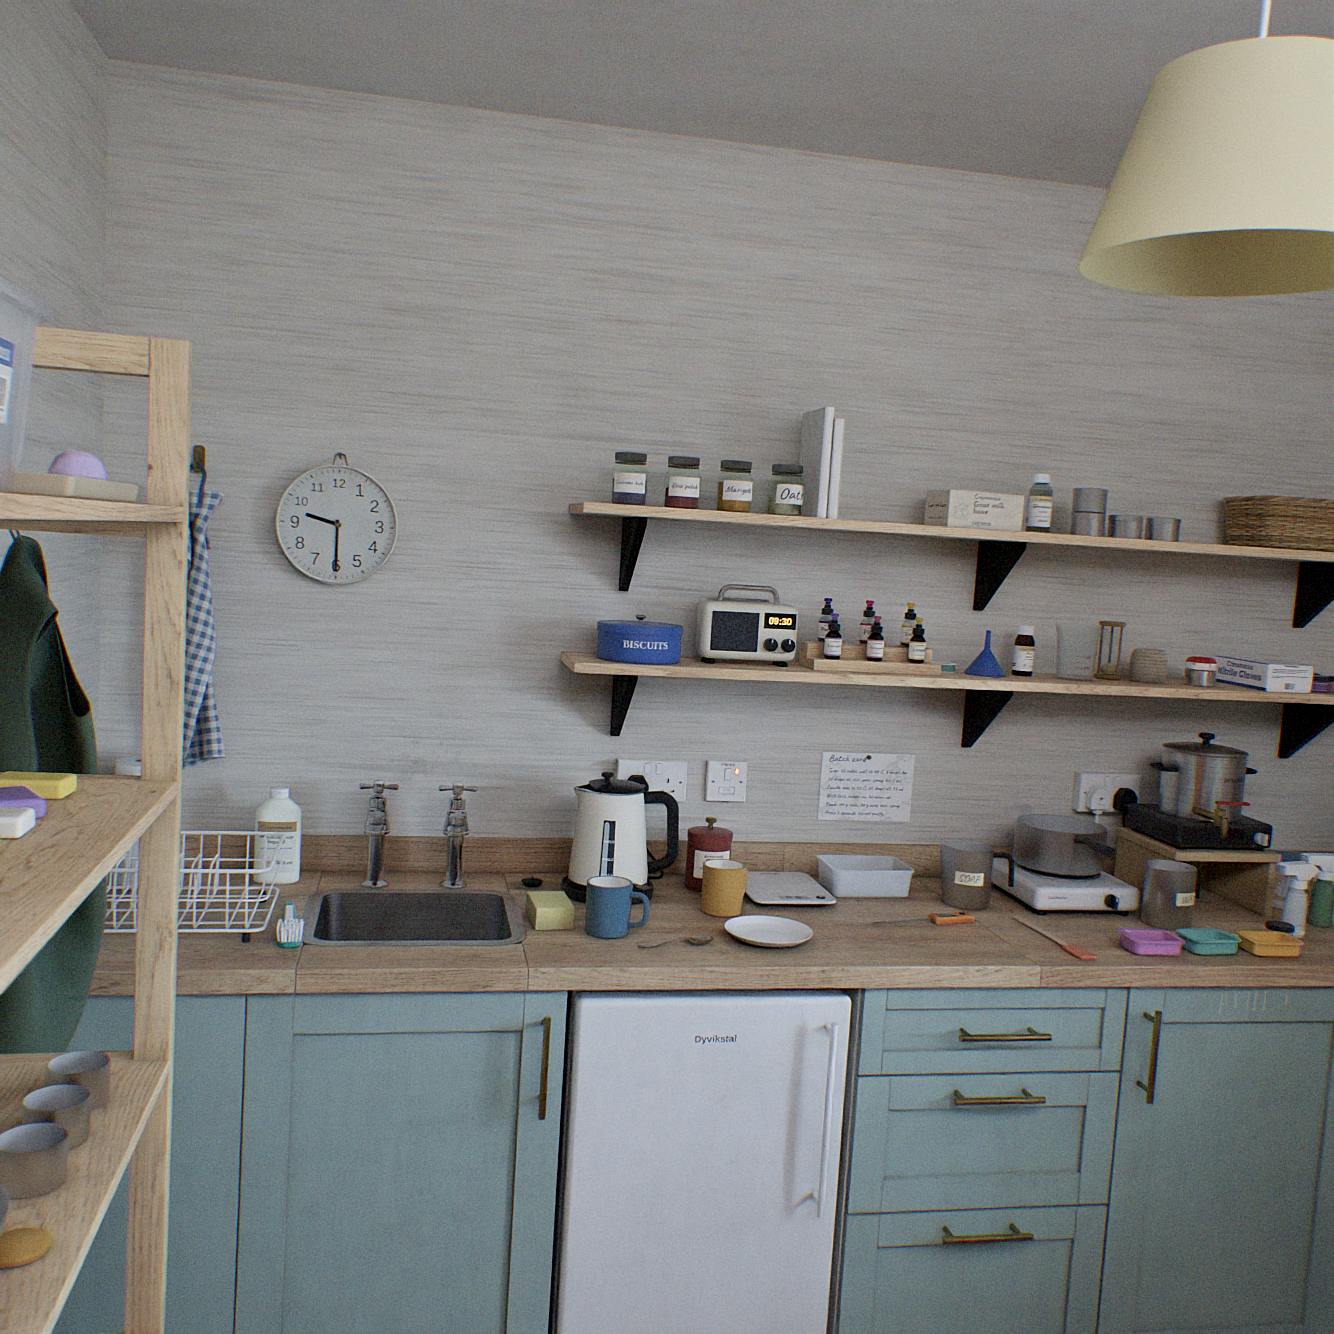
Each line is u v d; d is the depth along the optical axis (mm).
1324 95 1159
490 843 2636
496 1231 2145
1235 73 1179
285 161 2438
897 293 2697
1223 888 2826
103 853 1259
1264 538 2724
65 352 1539
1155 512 2867
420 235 2500
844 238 2663
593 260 2569
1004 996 2273
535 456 2588
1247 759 2979
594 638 2652
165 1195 1672
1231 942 2388
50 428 2079
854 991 2263
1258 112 1161
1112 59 2065
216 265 2435
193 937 2128
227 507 2485
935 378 2734
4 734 1689
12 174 1845
